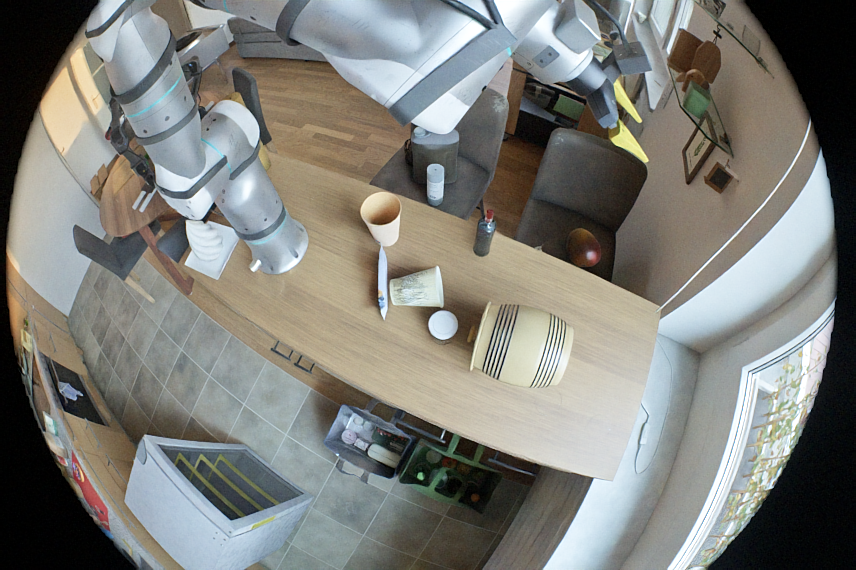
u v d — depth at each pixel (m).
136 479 0.676
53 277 1.560
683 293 0.687
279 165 0.974
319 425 1.607
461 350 0.723
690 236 0.730
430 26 0.197
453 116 0.248
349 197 0.906
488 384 0.688
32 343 0.796
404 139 2.462
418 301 0.721
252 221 0.644
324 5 0.184
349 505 1.409
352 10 0.188
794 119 0.208
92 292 1.951
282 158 0.987
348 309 0.769
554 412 0.652
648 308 0.744
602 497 0.632
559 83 1.762
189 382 1.679
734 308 0.557
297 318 0.760
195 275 0.814
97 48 0.147
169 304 1.910
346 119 2.597
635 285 1.060
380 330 0.746
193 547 0.589
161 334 1.811
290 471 1.483
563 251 1.241
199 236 0.738
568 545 0.576
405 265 0.814
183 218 1.163
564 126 2.045
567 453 0.608
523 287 0.783
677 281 0.743
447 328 0.679
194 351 1.770
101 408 1.302
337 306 0.772
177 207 0.482
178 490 0.697
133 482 0.665
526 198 2.203
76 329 1.779
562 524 0.813
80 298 1.922
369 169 2.337
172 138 0.358
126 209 1.348
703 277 0.604
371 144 2.449
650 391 0.751
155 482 0.692
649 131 1.339
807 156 0.186
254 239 0.686
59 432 0.601
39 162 1.003
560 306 0.759
